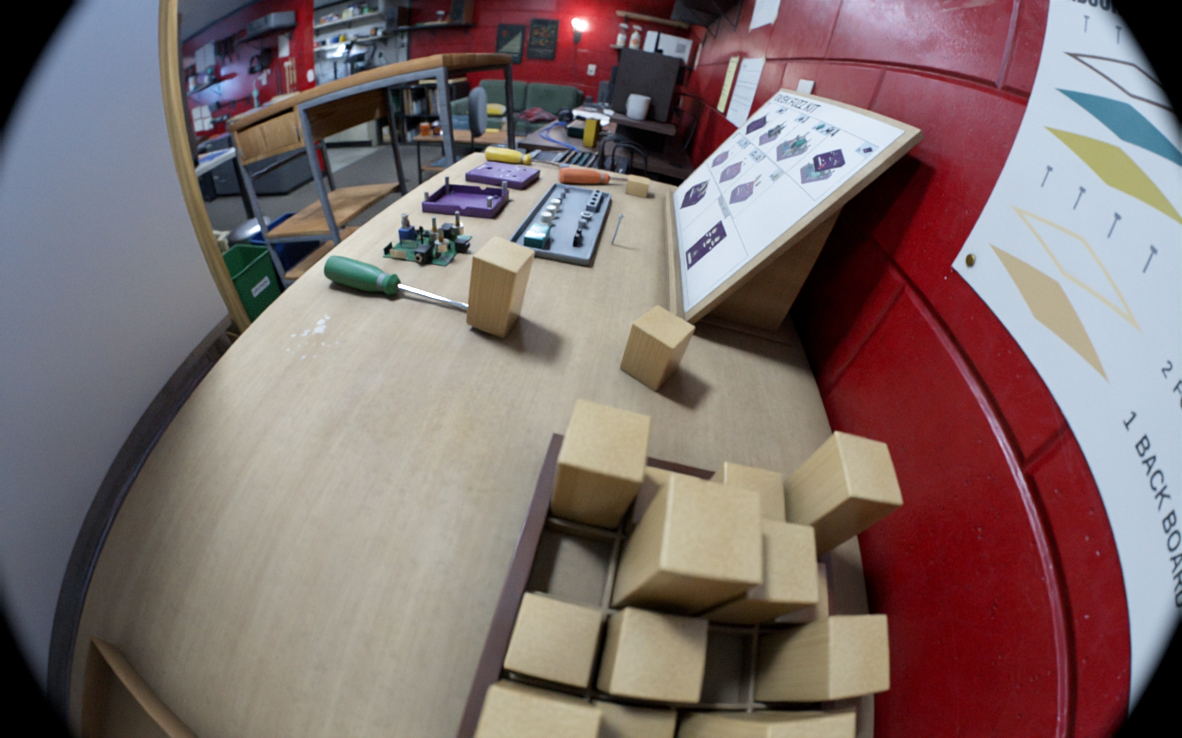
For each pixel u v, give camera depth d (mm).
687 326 320
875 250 311
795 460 305
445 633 178
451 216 524
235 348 286
